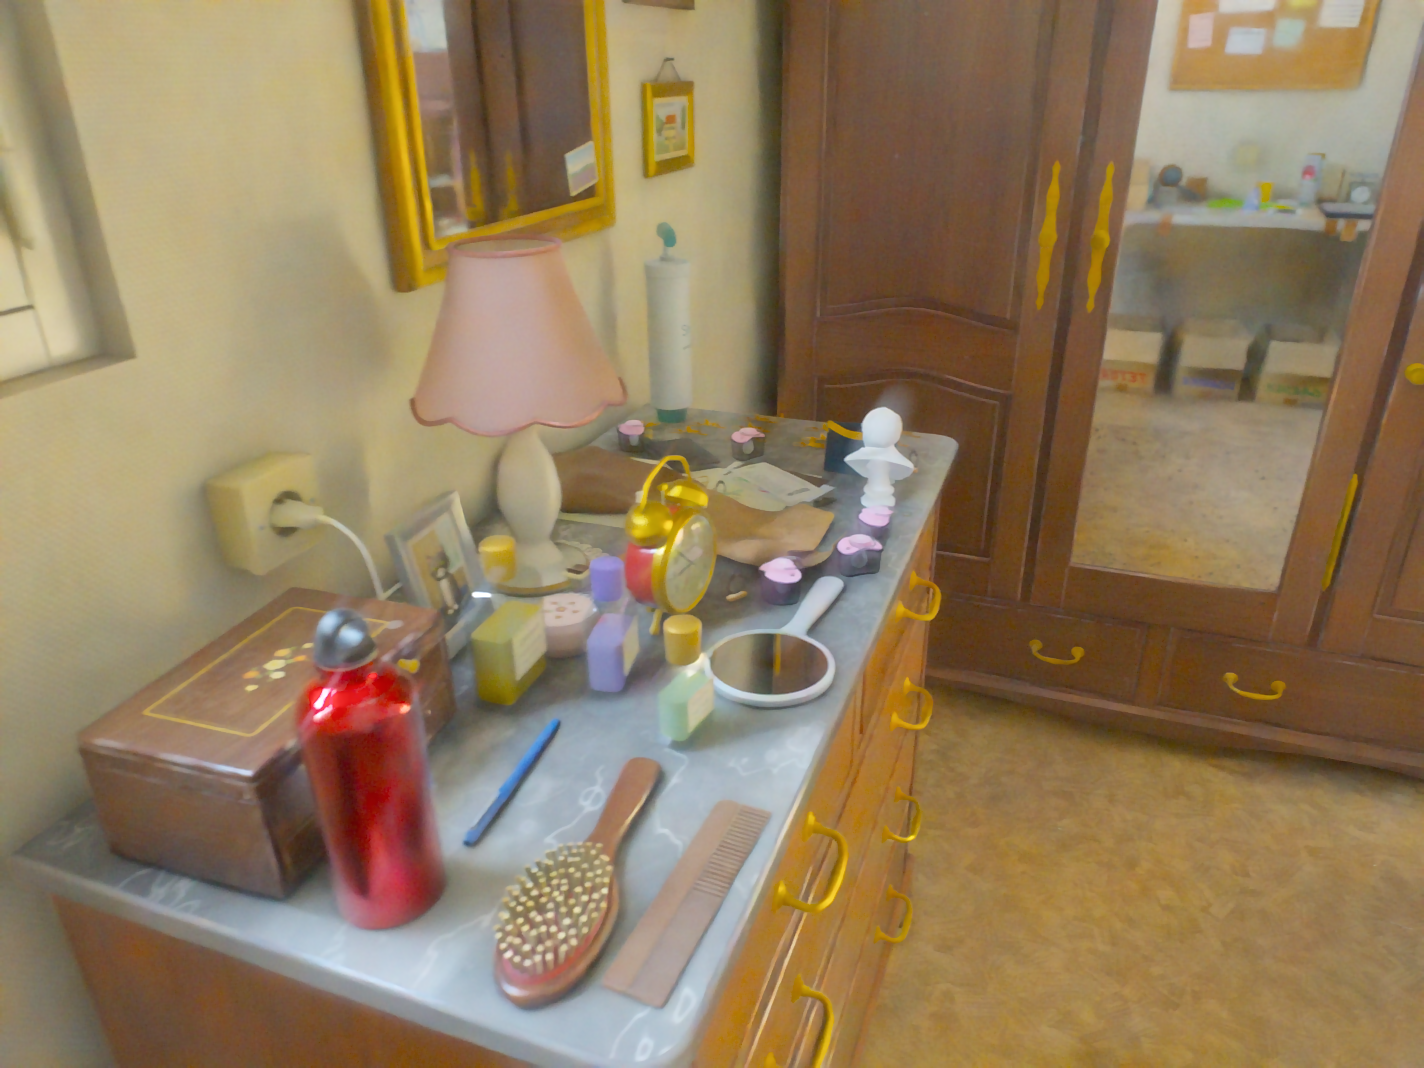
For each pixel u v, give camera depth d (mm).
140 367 745
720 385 1939
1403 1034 1513
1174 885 1790
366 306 966
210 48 763
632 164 1455
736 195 1876
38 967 735
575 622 892
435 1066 621
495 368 873
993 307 1849
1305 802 1986
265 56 812
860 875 1200
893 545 1101
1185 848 1874
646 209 1520
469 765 762
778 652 885
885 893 1469
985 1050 1496
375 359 989
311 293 896
